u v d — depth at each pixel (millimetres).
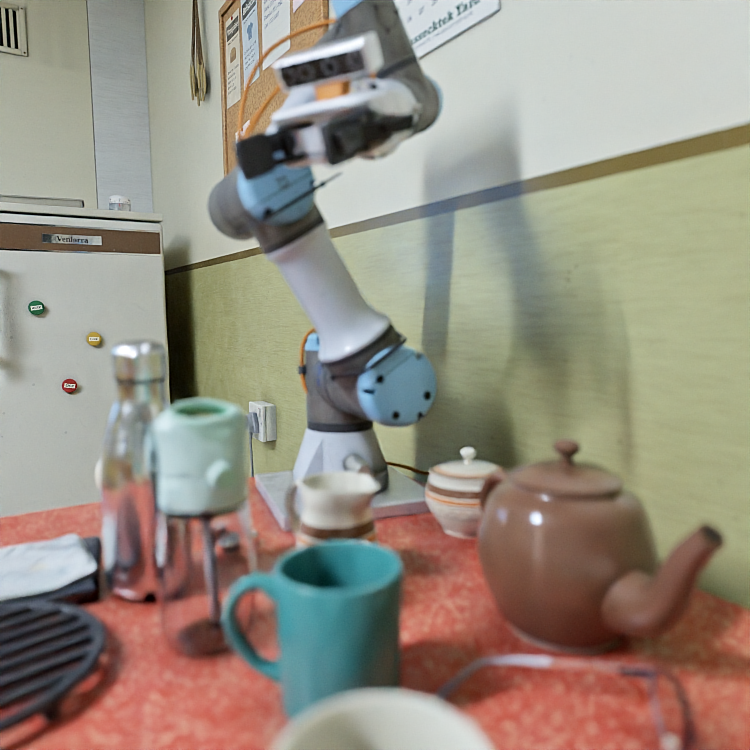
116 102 2296
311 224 615
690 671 425
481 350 824
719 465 559
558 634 440
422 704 250
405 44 639
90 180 2270
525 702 393
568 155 682
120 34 2285
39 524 735
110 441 515
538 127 717
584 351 680
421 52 888
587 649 449
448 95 850
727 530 557
